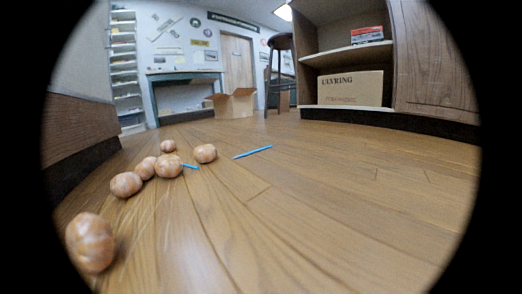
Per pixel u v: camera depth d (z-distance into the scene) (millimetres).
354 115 626
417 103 329
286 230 113
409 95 346
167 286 58
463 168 107
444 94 226
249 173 229
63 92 125
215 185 198
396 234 77
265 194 170
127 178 154
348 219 111
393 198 119
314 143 362
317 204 141
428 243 53
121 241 84
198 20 1837
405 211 95
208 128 850
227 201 161
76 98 182
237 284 67
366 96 545
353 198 138
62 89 120
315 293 56
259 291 62
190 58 2014
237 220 129
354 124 625
